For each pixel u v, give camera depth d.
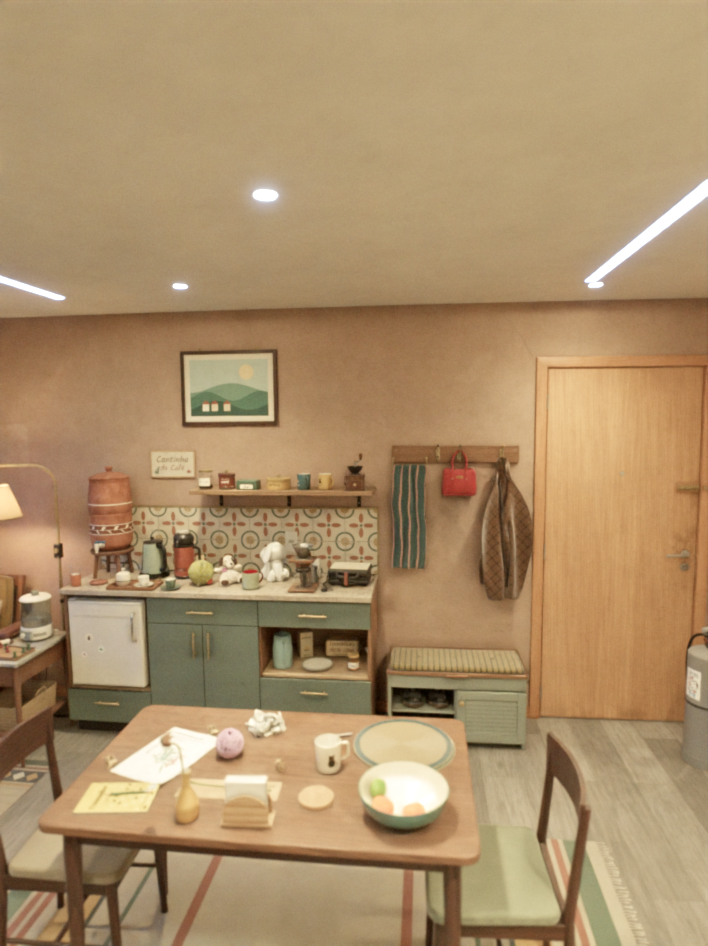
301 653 3.557
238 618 3.308
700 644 3.490
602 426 3.449
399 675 3.337
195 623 3.338
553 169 1.553
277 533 3.707
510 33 0.990
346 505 3.653
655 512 3.463
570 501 3.509
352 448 3.616
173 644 3.365
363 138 1.373
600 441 3.458
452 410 3.530
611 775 3.048
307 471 3.659
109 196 1.713
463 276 2.764
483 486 3.553
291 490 3.458
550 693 3.632
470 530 3.587
